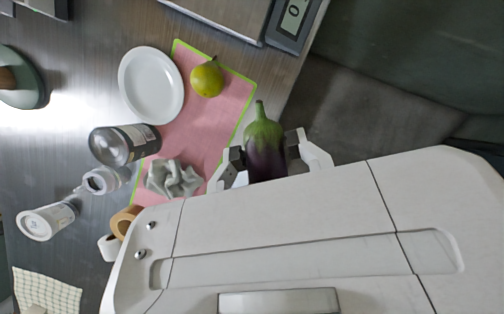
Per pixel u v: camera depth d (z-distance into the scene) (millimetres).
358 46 832
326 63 1143
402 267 73
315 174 103
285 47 353
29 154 559
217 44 397
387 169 91
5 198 630
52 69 464
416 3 512
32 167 573
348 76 1151
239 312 70
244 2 313
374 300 68
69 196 595
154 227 121
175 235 113
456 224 73
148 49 401
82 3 408
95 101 477
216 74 363
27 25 439
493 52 581
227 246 98
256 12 315
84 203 597
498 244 66
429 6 506
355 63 1021
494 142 970
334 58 1068
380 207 84
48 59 458
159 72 424
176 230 114
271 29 335
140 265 109
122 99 466
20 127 531
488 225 70
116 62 438
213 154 480
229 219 106
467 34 551
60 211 564
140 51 406
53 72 467
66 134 520
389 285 69
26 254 713
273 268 87
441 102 1114
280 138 136
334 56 1041
